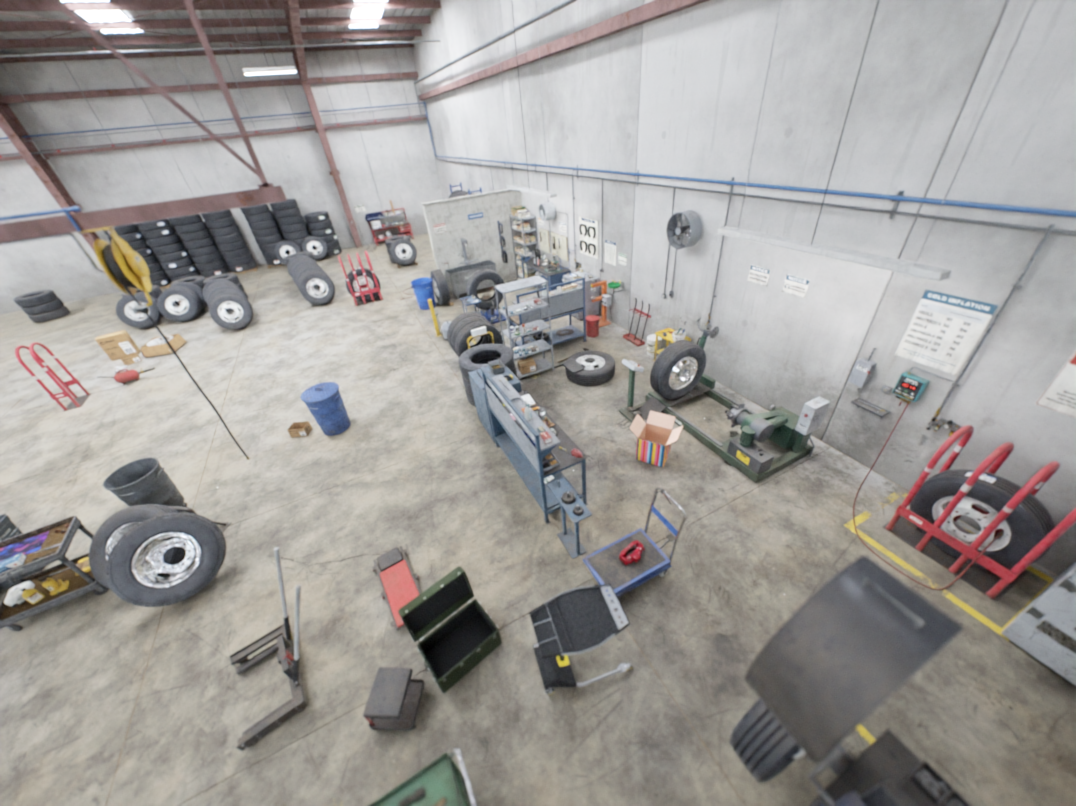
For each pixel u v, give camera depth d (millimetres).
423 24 14865
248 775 3395
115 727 3769
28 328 13635
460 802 2505
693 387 6883
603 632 3395
